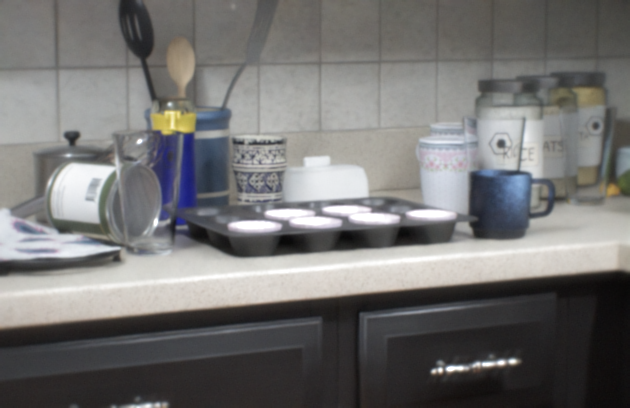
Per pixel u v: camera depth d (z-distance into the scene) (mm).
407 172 2508
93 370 1669
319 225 1848
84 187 1909
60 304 1630
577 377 1986
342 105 2461
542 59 2622
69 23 2246
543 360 1937
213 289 1707
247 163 2096
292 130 2427
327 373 1821
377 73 2482
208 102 2358
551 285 1951
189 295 1694
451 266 1842
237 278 1718
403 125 2515
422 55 2516
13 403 1633
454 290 1887
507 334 1905
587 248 1928
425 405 1866
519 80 2249
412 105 2518
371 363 1830
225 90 2368
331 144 2440
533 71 2616
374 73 2480
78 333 1677
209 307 1707
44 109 2244
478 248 1890
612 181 2613
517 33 2592
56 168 2099
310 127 2440
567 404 1984
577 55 2652
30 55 2226
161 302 1681
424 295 1869
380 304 1843
